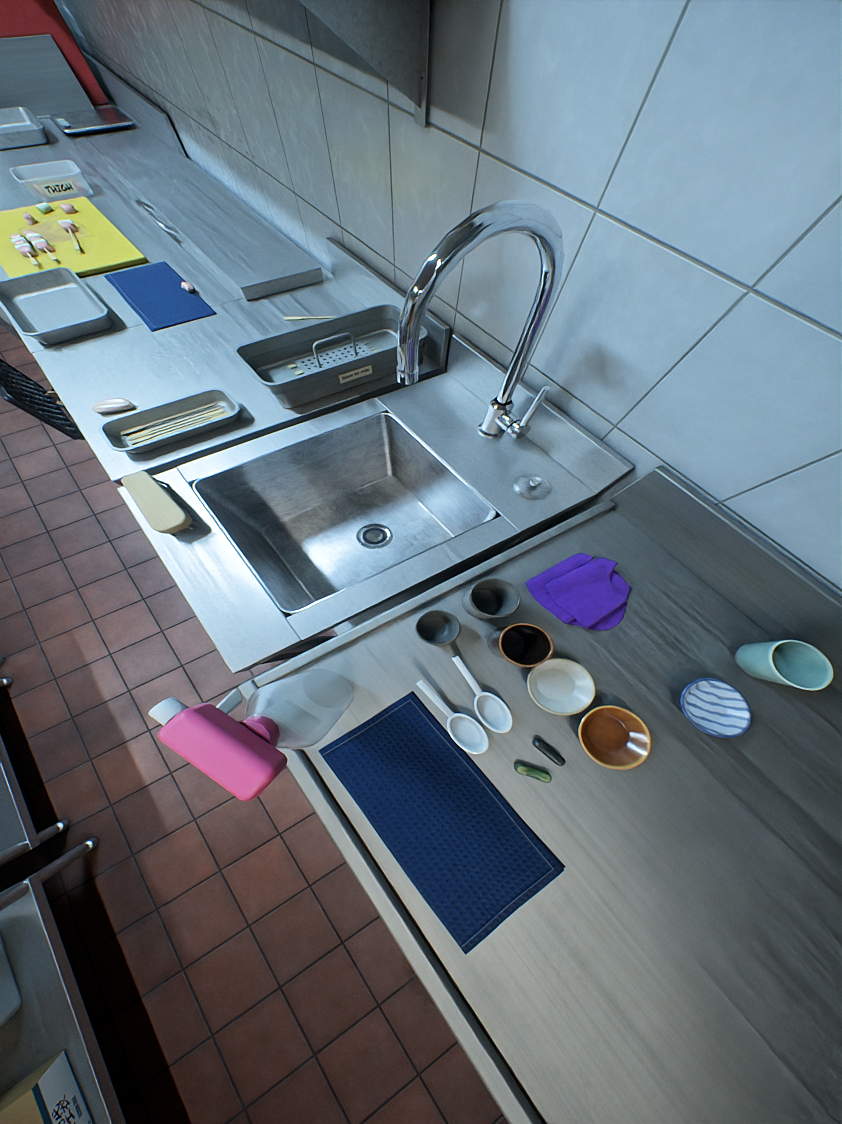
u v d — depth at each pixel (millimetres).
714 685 439
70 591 1331
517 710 436
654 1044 324
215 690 1208
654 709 442
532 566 517
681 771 415
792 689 458
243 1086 849
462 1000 328
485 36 317
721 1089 314
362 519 824
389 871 368
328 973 934
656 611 496
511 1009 330
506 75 324
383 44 342
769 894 371
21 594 1320
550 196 360
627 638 478
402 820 384
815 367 291
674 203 293
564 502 566
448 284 550
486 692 444
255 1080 854
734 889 372
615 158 303
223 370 661
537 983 338
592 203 336
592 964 344
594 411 492
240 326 714
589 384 470
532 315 394
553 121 319
